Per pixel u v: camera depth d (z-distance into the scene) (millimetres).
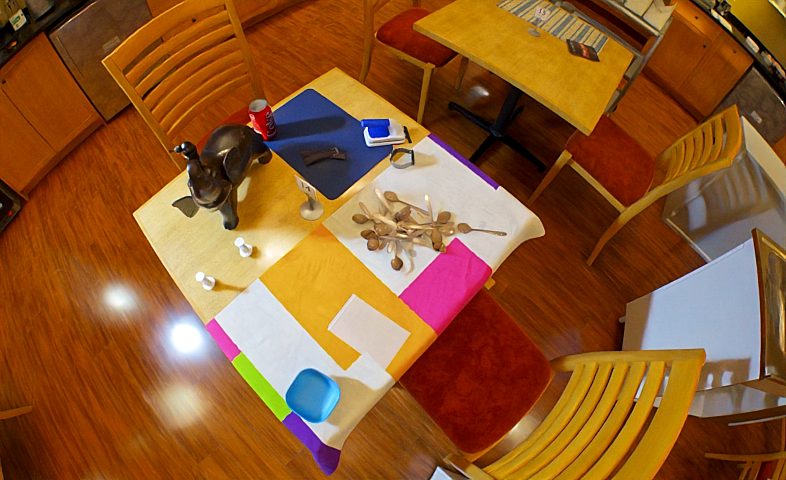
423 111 1805
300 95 1045
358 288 803
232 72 1229
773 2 1082
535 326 1500
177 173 1764
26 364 1255
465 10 1321
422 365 965
